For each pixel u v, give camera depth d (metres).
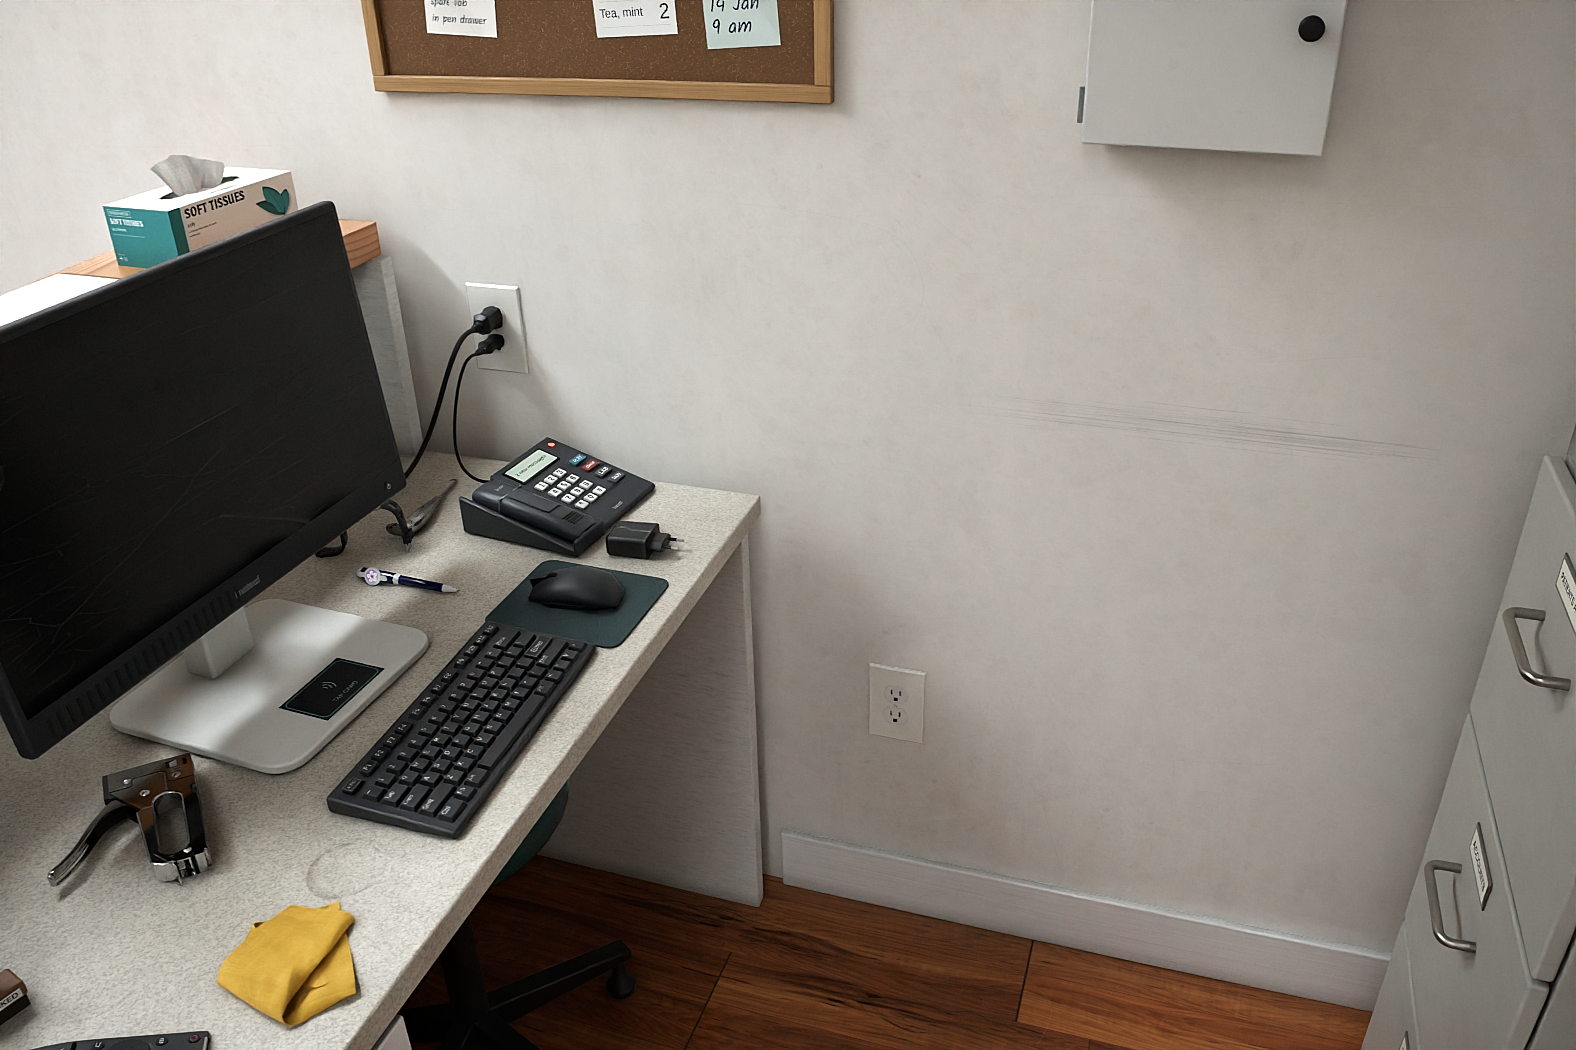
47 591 1.025
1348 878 1.688
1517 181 1.233
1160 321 1.421
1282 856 1.706
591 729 1.231
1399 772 1.587
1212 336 1.409
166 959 0.964
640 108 1.504
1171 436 1.480
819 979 1.855
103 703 1.086
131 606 1.107
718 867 1.972
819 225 1.500
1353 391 1.385
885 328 1.535
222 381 1.188
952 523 1.632
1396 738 1.567
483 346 1.685
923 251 1.473
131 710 1.235
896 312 1.520
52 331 1.012
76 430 1.040
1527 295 1.279
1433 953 1.293
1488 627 1.459
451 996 1.632
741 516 1.596
